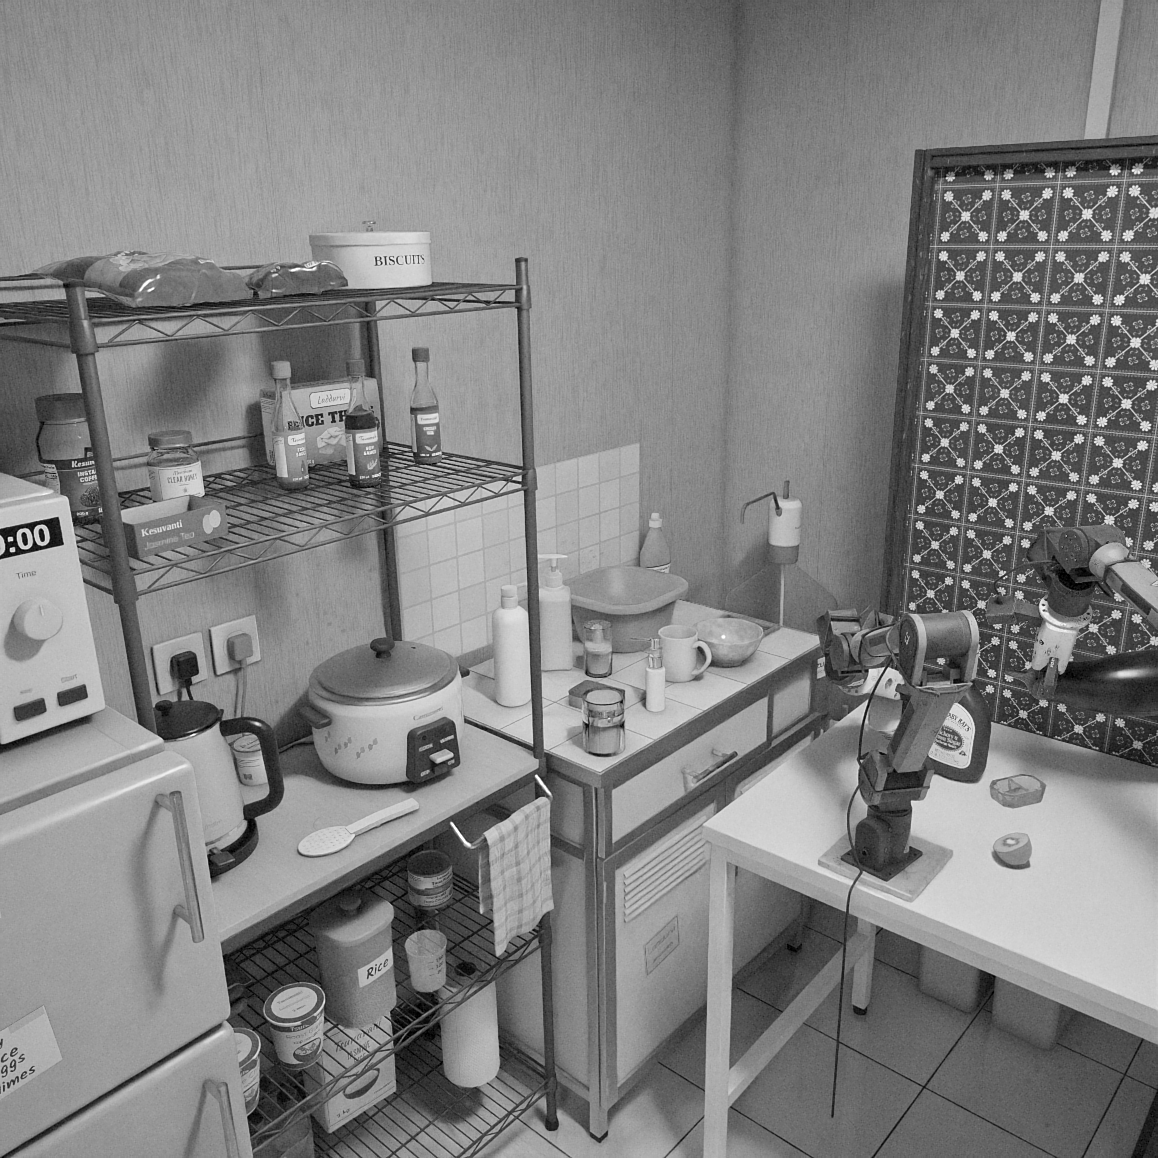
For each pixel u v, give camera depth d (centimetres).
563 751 183.9
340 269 142.2
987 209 178.5
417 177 187.5
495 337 209.3
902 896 149.6
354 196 178.6
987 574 194.7
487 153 198.4
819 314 251.6
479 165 197.6
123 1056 109.8
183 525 127.7
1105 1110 209.7
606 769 177.9
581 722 194.4
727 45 245.9
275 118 165.1
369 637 200.4
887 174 232.3
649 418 251.9
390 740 168.0
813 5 233.8
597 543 246.4
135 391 157.0
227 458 170.6
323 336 179.5
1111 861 157.7
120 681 164.4
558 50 206.7
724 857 169.5
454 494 209.4
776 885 237.7
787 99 243.4
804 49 237.7
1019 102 211.0
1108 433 175.2
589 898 187.6
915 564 203.5
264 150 164.8
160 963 110.9
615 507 248.8
